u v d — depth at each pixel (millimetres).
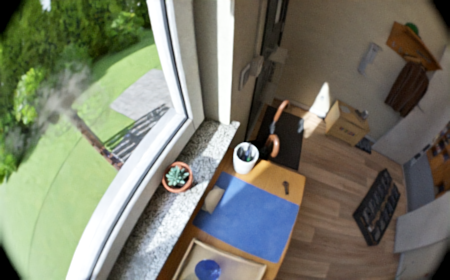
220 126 555
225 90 432
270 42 849
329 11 845
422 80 451
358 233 943
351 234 955
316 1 833
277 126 1724
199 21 281
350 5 661
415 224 483
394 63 744
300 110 1916
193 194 408
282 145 1570
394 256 579
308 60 1394
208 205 469
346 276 690
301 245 979
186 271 339
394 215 928
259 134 1649
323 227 1051
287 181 534
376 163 1412
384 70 894
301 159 1477
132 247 298
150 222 350
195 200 398
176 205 387
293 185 524
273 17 659
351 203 1151
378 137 1509
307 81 1604
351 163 1433
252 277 332
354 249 849
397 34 461
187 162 467
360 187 1243
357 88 1279
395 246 646
